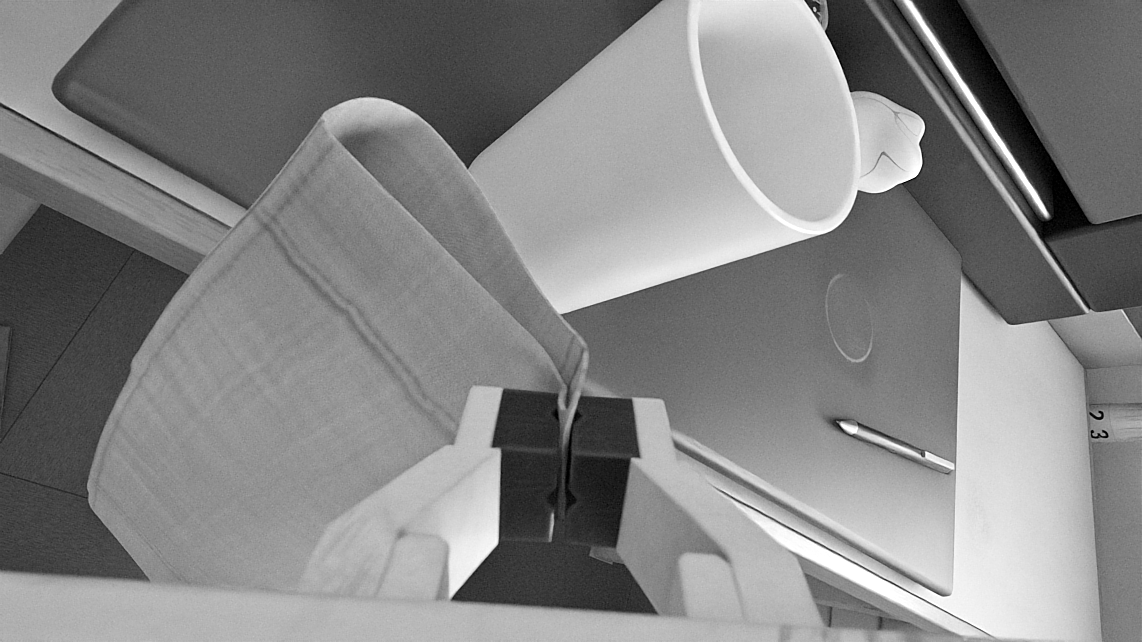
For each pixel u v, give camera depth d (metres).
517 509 0.087
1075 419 0.686
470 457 0.079
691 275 0.286
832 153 0.172
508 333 0.105
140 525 0.200
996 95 0.425
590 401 0.093
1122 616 0.719
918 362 0.421
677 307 0.277
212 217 0.183
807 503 0.313
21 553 0.677
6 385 0.692
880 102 0.355
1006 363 0.579
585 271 0.183
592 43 0.271
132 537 0.209
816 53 0.168
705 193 0.138
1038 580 0.538
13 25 0.161
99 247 0.765
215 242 0.181
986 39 0.348
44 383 0.712
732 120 0.195
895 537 0.363
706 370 0.282
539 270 0.193
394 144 0.128
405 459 0.113
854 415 0.357
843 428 0.338
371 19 0.205
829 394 0.344
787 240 0.149
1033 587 0.529
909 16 0.363
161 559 0.205
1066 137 0.387
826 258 0.367
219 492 0.155
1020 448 0.565
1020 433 0.571
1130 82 0.345
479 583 1.003
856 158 0.166
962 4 0.335
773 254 0.332
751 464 0.291
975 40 0.416
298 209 0.110
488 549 0.088
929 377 0.428
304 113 0.186
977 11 0.335
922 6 0.361
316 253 0.112
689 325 0.280
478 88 0.228
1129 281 0.481
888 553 0.355
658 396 0.260
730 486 0.306
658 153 0.139
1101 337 0.676
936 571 0.387
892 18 0.357
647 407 0.093
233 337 0.126
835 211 0.155
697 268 0.171
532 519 0.088
